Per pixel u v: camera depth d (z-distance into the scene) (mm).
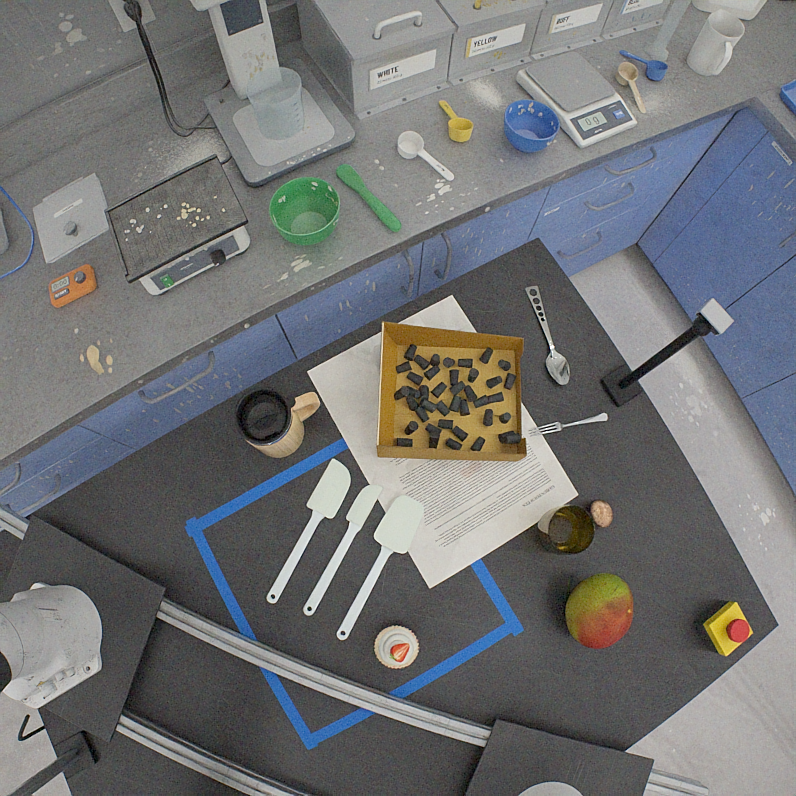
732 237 1423
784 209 1203
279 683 780
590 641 724
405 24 886
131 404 978
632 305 1913
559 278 979
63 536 792
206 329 884
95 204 945
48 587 752
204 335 881
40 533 791
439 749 758
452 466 881
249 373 1160
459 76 1048
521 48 1048
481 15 909
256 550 836
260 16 830
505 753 725
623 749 758
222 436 884
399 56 919
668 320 1902
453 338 887
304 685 781
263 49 903
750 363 1597
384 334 845
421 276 1181
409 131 958
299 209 935
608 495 874
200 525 843
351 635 805
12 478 942
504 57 1054
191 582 818
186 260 841
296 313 1029
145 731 720
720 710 1527
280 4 983
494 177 981
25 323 881
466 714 775
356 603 812
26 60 814
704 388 1835
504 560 843
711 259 1553
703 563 844
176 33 929
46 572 774
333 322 1158
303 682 755
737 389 1715
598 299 1914
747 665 1568
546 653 803
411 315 950
